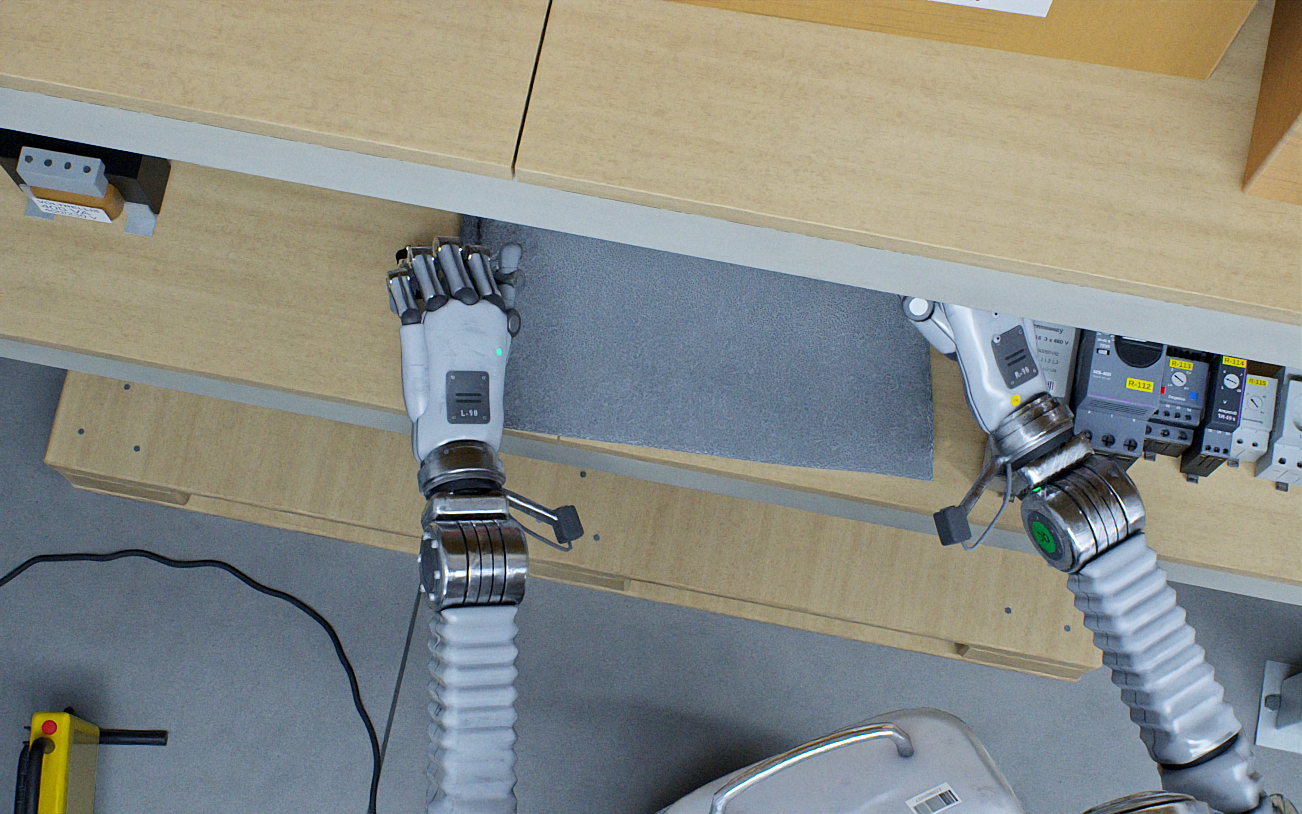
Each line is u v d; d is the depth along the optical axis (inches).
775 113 47.41
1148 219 46.75
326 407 73.93
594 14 48.01
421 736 99.69
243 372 72.17
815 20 47.69
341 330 72.51
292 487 96.82
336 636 100.62
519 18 48.00
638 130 47.33
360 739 99.67
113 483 99.13
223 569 101.67
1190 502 70.89
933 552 95.92
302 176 50.63
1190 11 44.42
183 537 102.06
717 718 99.81
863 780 42.65
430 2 48.11
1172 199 46.86
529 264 72.60
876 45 47.79
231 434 97.44
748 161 47.14
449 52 47.81
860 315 72.09
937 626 95.10
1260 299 46.29
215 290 72.89
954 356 62.81
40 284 72.97
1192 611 100.91
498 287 66.71
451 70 47.70
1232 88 47.49
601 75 47.65
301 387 72.03
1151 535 70.62
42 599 101.37
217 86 47.64
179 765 99.43
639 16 47.99
